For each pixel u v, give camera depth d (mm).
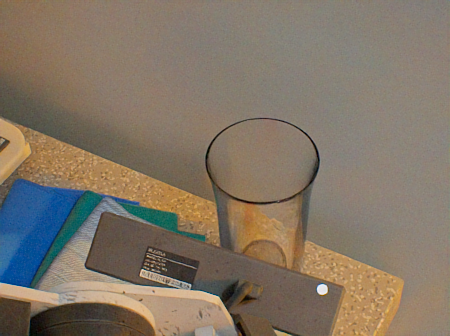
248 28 726
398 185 769
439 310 862
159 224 837
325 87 730
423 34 647
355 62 696
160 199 858
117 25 799
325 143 776
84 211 816
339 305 467
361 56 689
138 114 875
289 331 467
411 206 779
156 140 890
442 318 868
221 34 745
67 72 883
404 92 693
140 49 807
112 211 806
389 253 838
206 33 753
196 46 769
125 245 478
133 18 783
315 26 690
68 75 886
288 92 754
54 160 891
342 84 719
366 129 741
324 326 466
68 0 808
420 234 799
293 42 713
